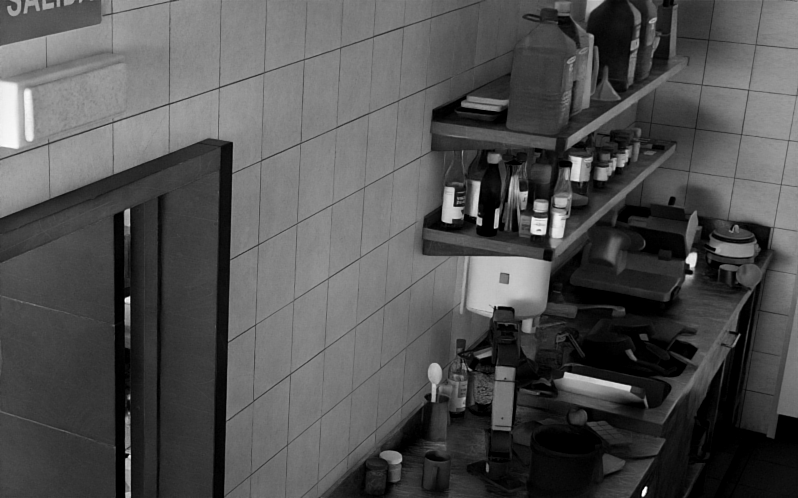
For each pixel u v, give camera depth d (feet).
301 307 11.359
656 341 16.752
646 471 13.850
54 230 7.739
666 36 16.486
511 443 13.441
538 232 13.025
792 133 19.727
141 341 10.093
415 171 13.049
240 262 10.230
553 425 12.957
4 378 10.740
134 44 8.409
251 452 11.070
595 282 18.140
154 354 10.014
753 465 20.219
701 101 20.228
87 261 9.931
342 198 11.659
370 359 12.987
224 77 9.470
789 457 20.490
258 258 10.484
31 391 10.624
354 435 13.015
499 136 12.835
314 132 10.911
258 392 10.952
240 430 10.801
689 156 20.554
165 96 8.844
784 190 20.018
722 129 20.198
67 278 10.082
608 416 14.812
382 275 12.831
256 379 10.872
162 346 10.009
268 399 11.148
